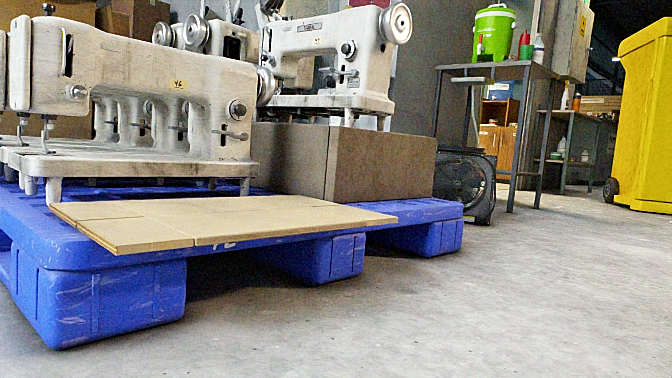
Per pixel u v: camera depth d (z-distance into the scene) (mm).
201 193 1094
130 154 981
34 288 592
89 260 576
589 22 4257
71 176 768
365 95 1145
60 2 1508
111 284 603
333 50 1278
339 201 1089
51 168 743
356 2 2624
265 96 1106
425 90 2688
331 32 1231
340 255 941
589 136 5912
